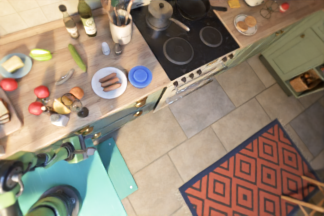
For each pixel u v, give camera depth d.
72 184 0.753
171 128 1.836
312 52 1.761
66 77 0.871
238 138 1.946
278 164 1.935
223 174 1.786
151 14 0.997
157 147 1.748
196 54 1.080
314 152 2.077
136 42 1.019
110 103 0.880
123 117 1.307
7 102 0.776
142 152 1.706
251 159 1.892
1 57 0.849
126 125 1.757
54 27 0.937
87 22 0.857
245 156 1.889
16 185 0.358
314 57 1.766
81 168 0.778
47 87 0.846
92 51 0.949
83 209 0.733
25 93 0.819
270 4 1.355
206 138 1.875
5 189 0.327
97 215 0.736
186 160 1.763
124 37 0.932
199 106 1.976
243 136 1.965
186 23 1.142
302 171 1.965
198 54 1.083
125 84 0.910
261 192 1.803
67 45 0.932
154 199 1.601
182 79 1.074
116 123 1.353
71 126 0.813
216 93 2.071
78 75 0.893
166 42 1.061
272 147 1.985
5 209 0.365
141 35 1.042
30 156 0.409
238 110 2.056
